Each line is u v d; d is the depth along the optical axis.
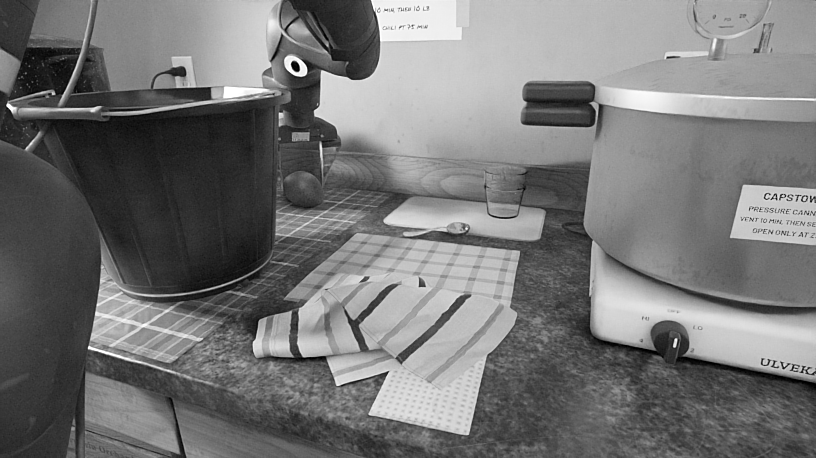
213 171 0.549
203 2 1.124
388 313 0.522
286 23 0.693
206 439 0.527
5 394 0.195
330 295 0.579
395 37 0.986
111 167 0.506
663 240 0.450
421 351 0.487
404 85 1.017
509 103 0.952
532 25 0.888
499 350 0.504
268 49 0.733
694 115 0.394
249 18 1.095
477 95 0.969
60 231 0.226
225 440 0.515
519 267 0.698
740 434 0.391
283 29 0.671
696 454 0.372
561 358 0.490
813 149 0.365
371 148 1.098
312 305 0.587
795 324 0.426
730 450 0.375
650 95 0.423
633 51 0.844
